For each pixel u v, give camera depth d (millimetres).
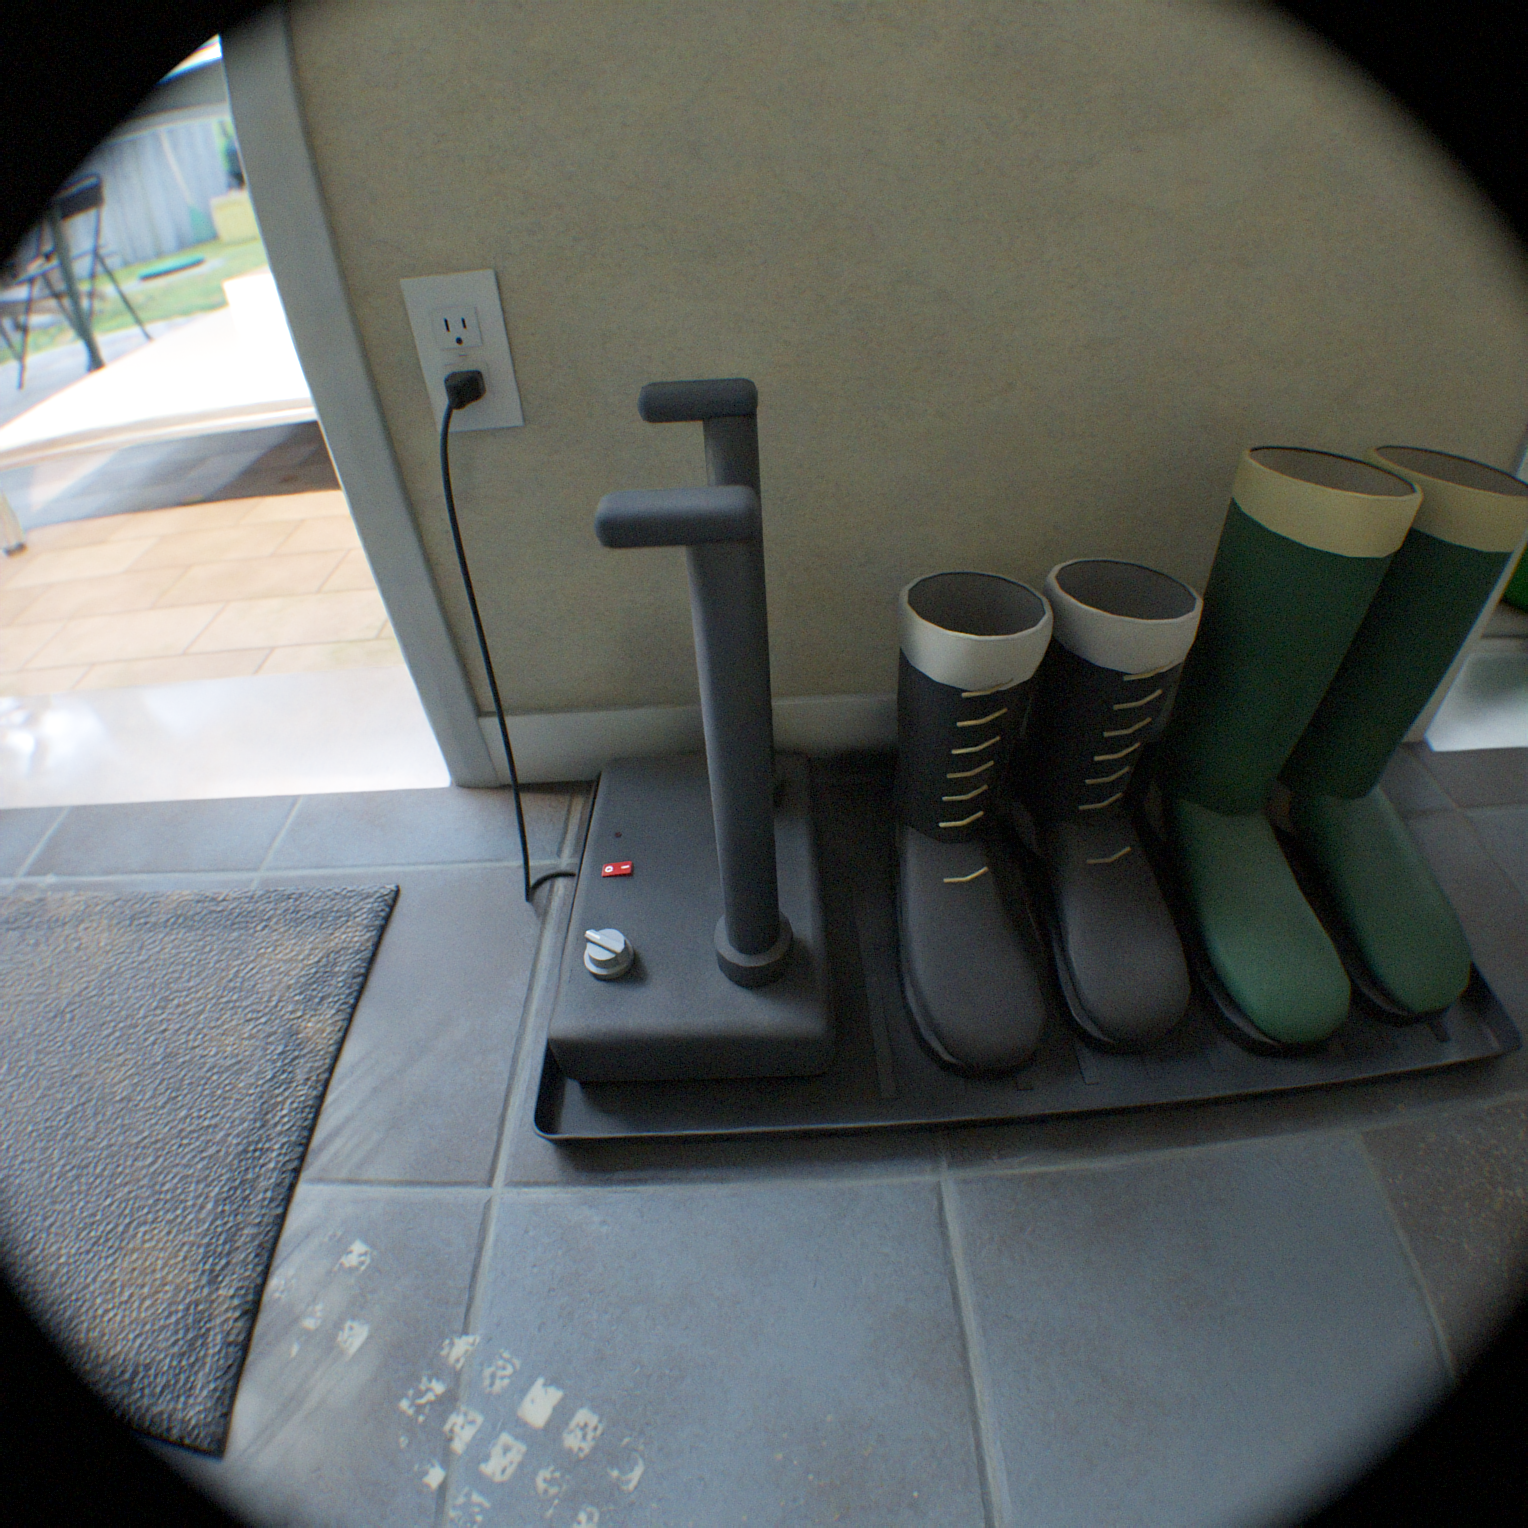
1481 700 886
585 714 779
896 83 463
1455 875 695
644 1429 420
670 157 489
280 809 820
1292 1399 406
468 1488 394
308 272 508
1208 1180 512
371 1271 485
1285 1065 566
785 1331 459
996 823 766
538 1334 459
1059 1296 465
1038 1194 514
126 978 651
